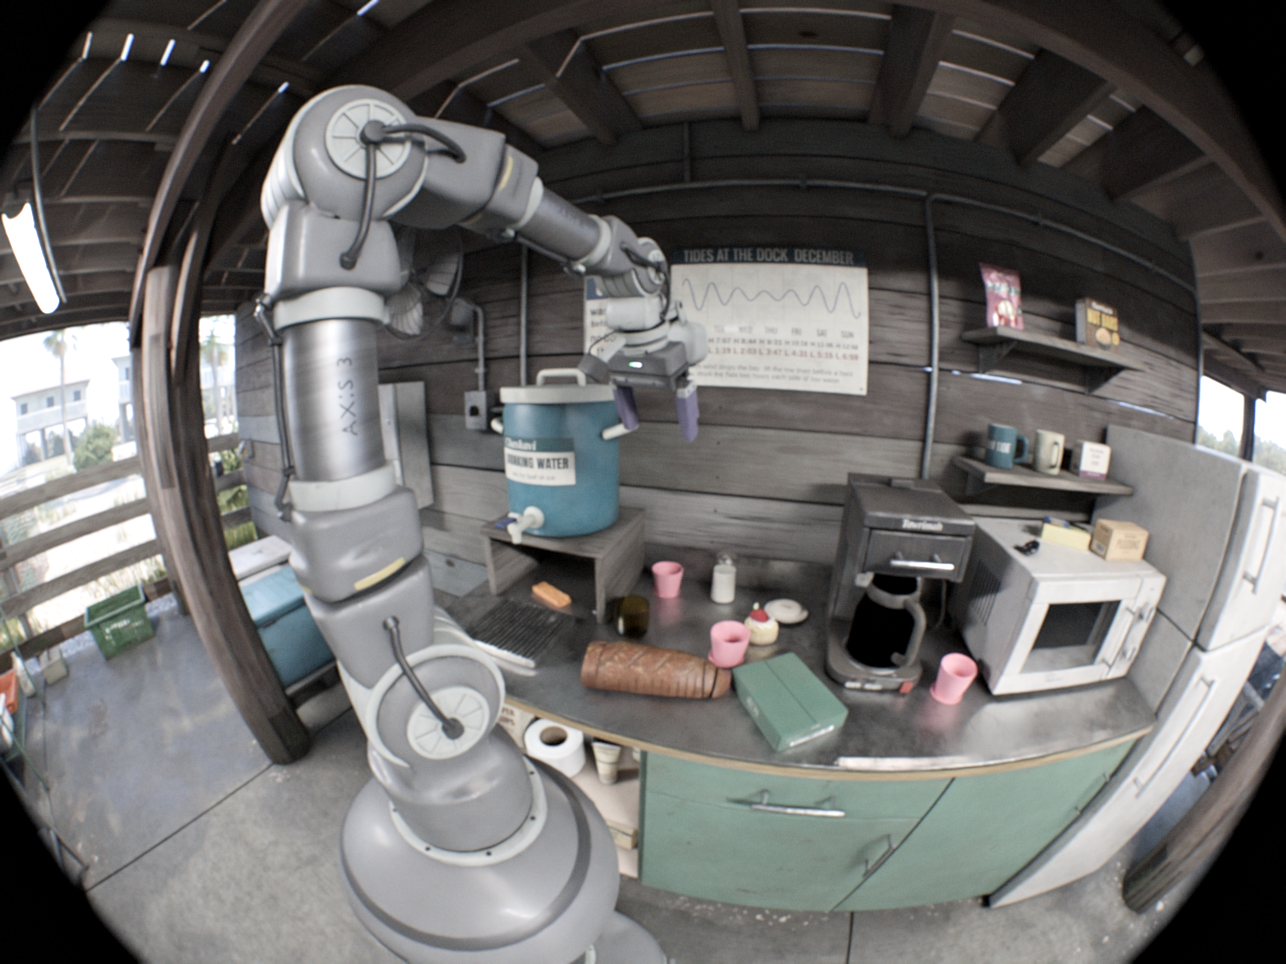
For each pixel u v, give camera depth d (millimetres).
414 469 1352
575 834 300
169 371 673
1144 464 448
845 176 786
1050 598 452
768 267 909
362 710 196
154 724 718
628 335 472
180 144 266
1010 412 759
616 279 431
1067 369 661
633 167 961
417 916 167
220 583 875
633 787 863
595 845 301
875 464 922
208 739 868
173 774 568
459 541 1449
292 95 549
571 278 1092
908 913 515
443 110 777
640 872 784
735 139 853
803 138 793
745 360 980
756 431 1012
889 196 759
